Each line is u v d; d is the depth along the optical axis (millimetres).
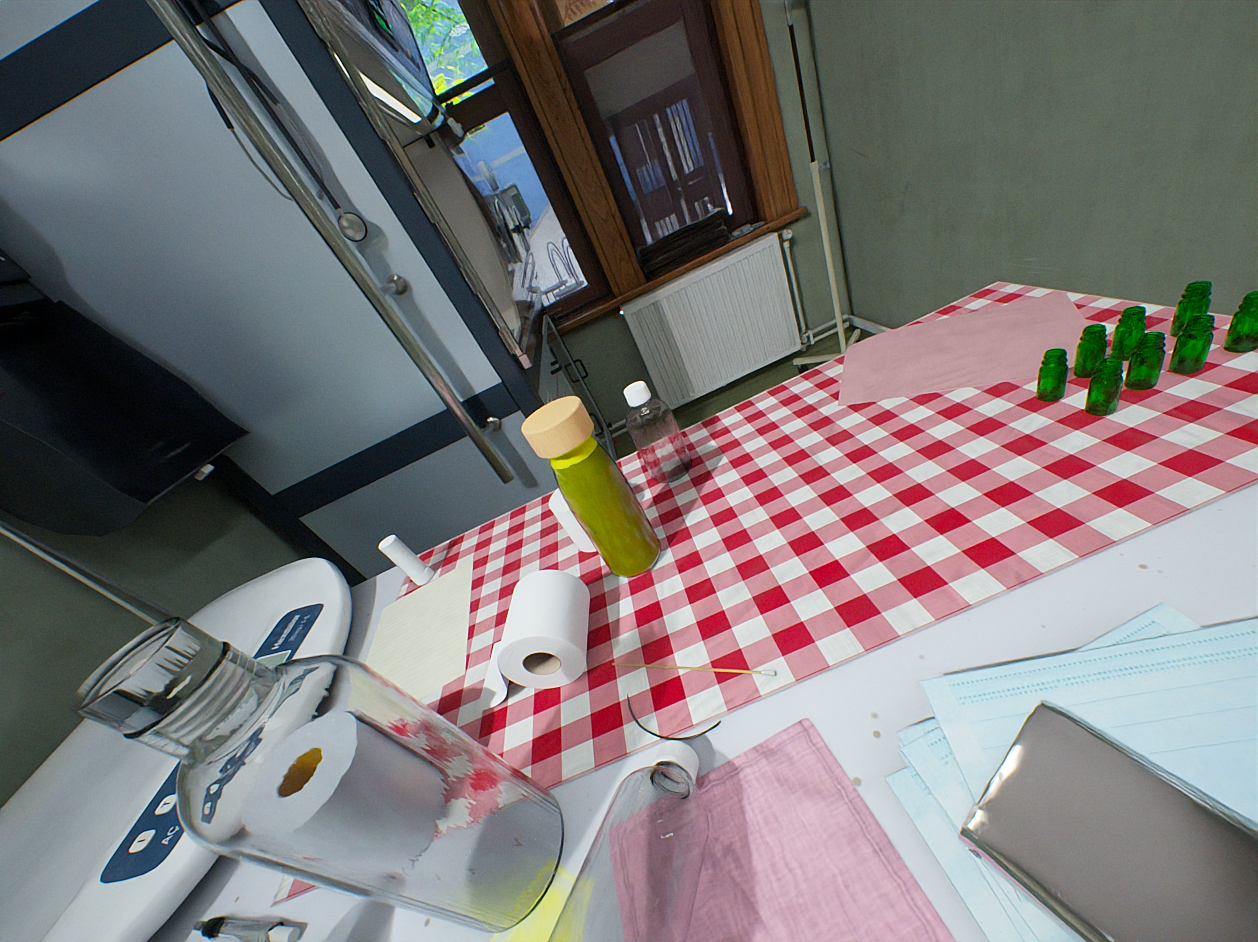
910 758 247
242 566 1014
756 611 394
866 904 230
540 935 275
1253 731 203
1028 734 221
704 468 597
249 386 918
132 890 360
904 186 1743
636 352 2408
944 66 1375
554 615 391
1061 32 1062
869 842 248
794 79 1924
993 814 209
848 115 1858
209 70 631
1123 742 215
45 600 693
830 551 412
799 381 677
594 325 2296
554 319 2092
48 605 694
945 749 244
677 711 351
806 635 358
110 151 706
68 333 790
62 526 686
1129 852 187
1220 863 177
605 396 2503
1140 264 1121
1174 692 220
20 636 652
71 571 705
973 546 360
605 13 1764
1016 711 237
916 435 486
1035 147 1233
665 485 603
